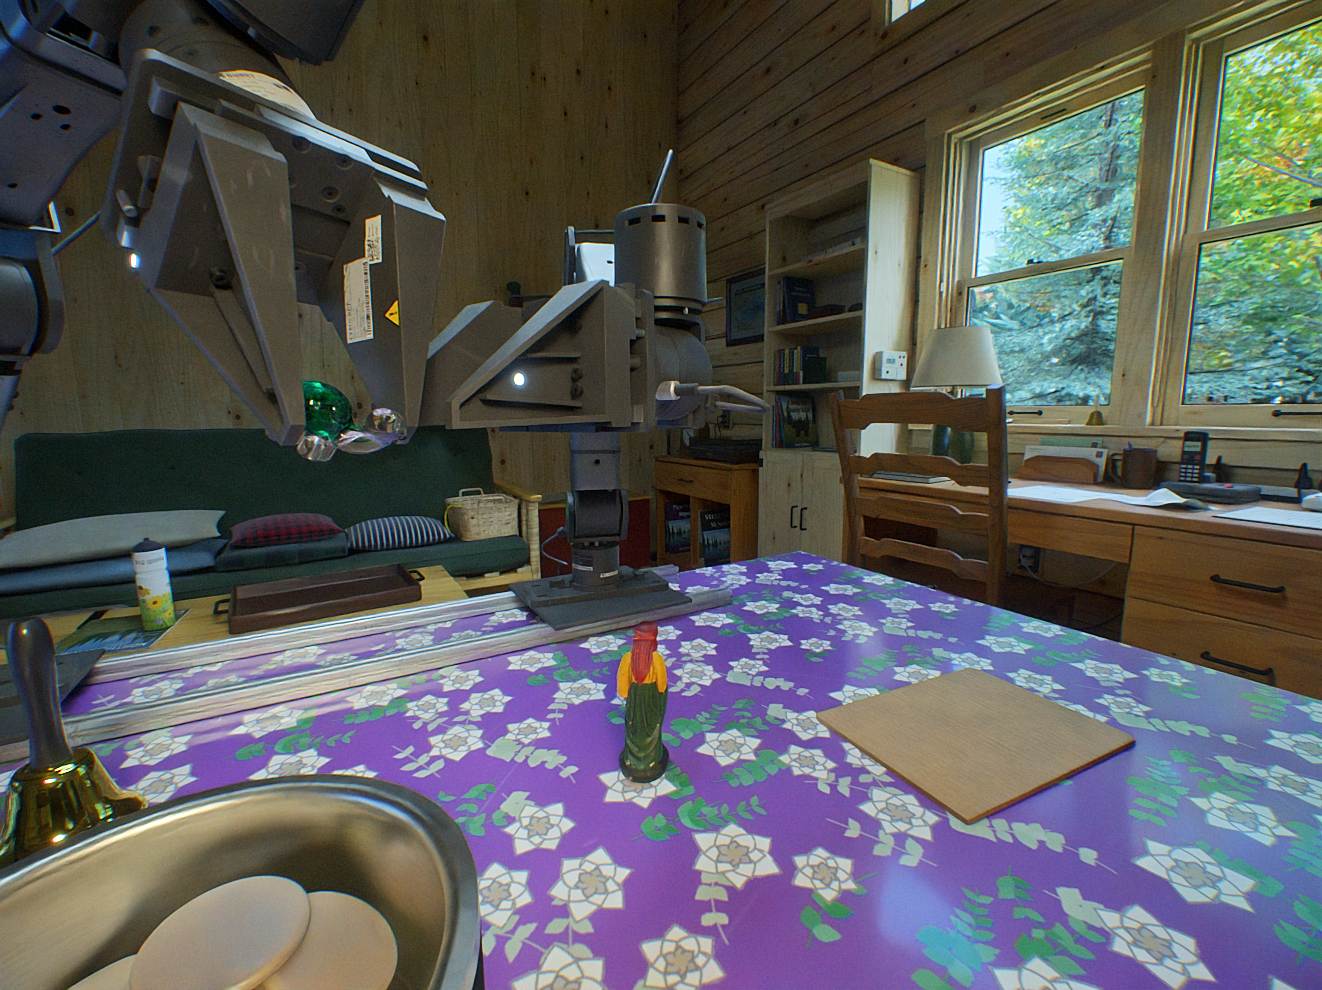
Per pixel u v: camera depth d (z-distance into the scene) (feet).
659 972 0.910
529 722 1.649
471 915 0.659
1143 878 1.079
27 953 0.722
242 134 0.625
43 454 7.184
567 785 1.370
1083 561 6.393
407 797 0.862
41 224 1.263
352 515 8.786
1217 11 5.062
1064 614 5.252
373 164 0.763
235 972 0.675
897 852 1.152
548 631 2.193
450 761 1.467
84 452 7.392
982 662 2.008
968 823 1.225
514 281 10.990
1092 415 6.136
